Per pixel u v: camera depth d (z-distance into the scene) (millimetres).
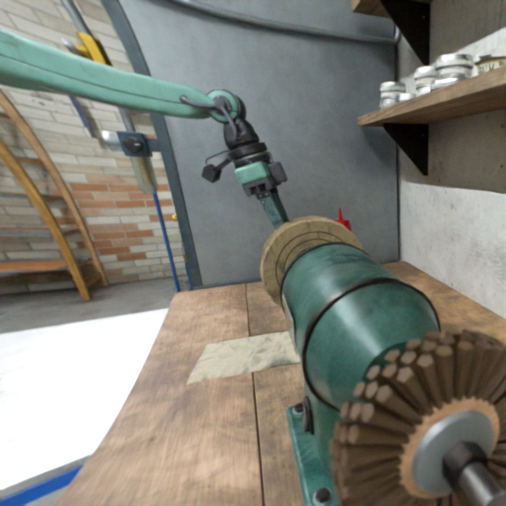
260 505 351
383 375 169
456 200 857
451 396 180
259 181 597
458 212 857
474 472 172
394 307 260
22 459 553
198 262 949
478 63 561
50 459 543
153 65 802
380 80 1009
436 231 970
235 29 840
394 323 254
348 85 977
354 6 855
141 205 3488
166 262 3720
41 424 610
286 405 492
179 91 555
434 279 997
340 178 1042
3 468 546
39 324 2745
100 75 539
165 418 472
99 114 3211
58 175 3198
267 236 1004
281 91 913
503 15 637
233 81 864
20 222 3250
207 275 968
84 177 3283
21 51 528
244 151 596
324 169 1015
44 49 528
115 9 768
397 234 1178
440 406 180
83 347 830
